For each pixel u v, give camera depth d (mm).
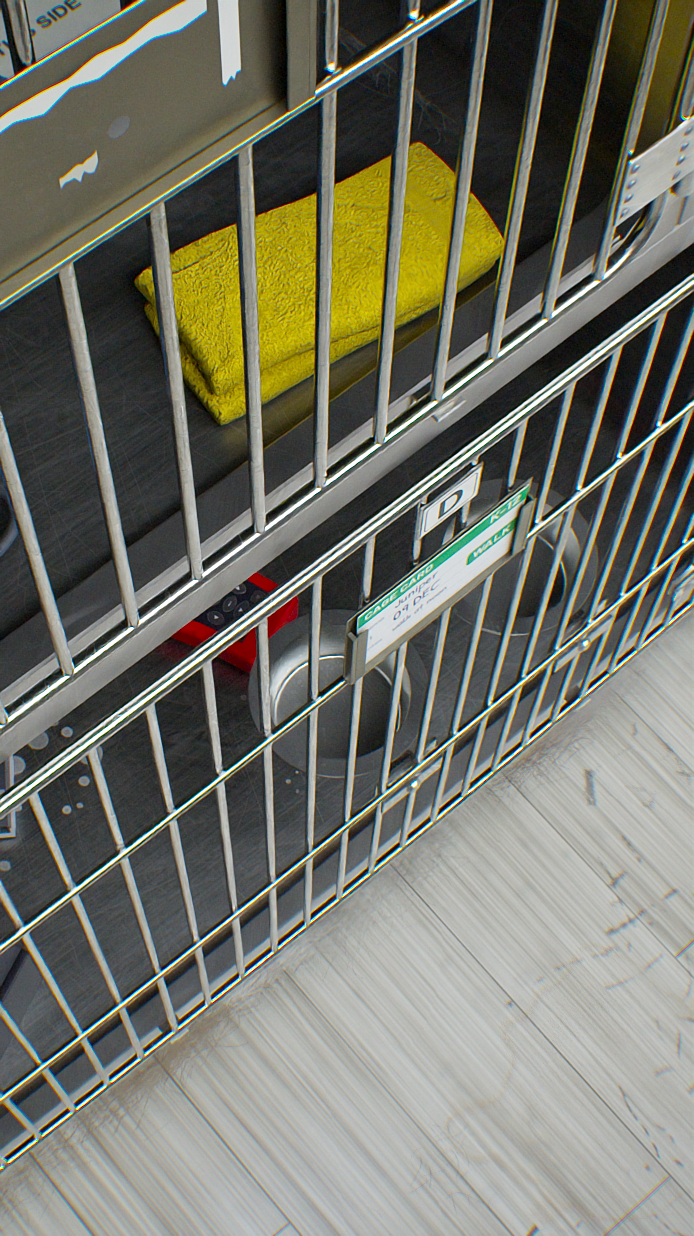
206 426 843
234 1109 1673
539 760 1821
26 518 629
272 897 1307
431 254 845
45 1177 1650
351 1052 1694
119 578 723
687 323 987
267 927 1478
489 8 584
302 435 816
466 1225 1614
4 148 468
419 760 1300
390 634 1009
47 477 834
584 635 1367
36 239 508
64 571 812
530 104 661
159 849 1533
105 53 466
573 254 857
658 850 1772
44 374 860
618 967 1720
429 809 1529
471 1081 1676
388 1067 1686
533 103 659
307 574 865
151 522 821
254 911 1505
